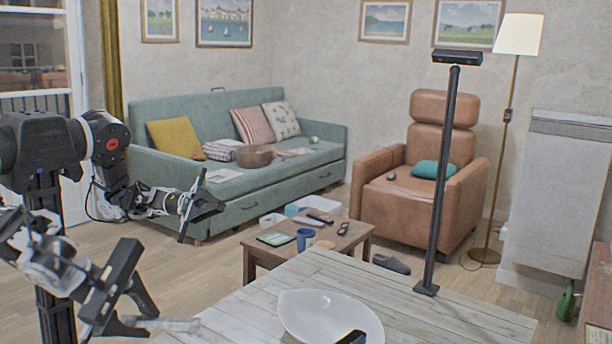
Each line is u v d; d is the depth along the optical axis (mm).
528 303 2647
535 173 2548
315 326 1101
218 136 4035
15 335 2155
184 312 2416
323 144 4423
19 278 2645
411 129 3672
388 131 4304
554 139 2459
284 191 3763
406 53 4055
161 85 3773
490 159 3829
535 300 2681
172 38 3757
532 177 2561
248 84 4648
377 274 1389
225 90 4395
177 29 3768
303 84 4736
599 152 2350
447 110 1168
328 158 4253
